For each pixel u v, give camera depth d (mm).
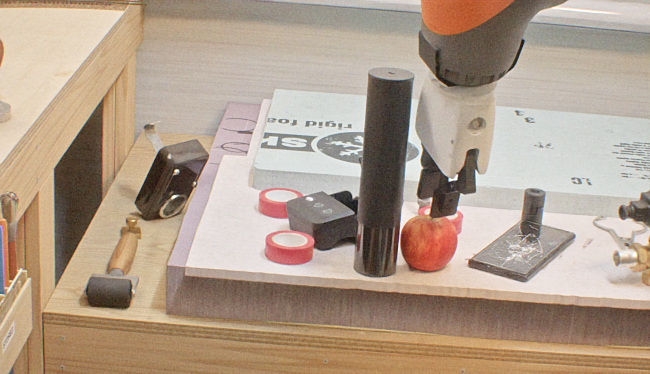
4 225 1259
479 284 1506
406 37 2106
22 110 1461
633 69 2106
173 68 2140
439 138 1413
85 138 2188
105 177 2068
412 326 1543
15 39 1749
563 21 2014
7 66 1624
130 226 1756
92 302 1548
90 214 2235
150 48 2130
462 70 1331
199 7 2103
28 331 1323
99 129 2181
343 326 1545
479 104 1367
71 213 2236
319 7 2034
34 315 1535
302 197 1611
